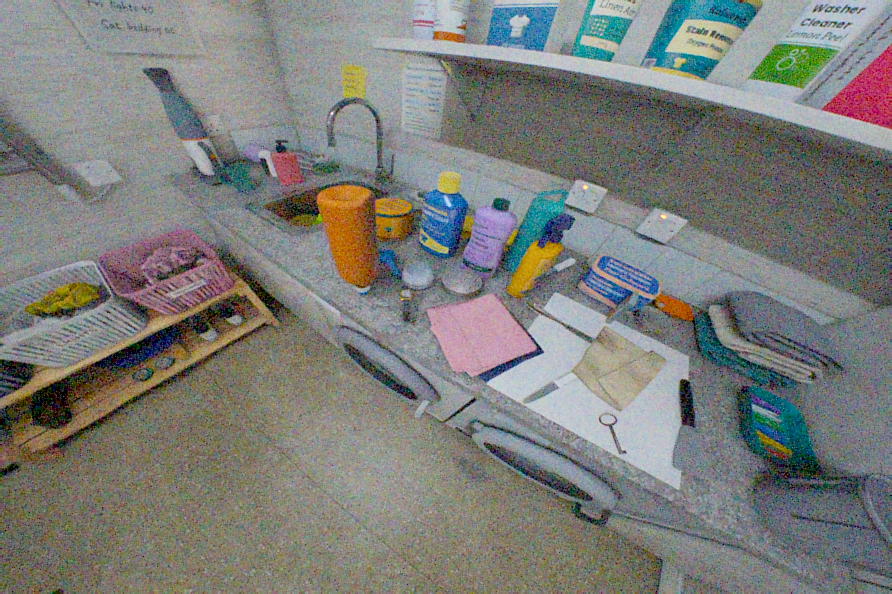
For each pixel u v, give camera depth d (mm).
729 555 378
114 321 751
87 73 563
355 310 509
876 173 332
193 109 795
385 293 554
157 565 614
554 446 541
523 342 469
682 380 458
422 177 925
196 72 735
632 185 579
